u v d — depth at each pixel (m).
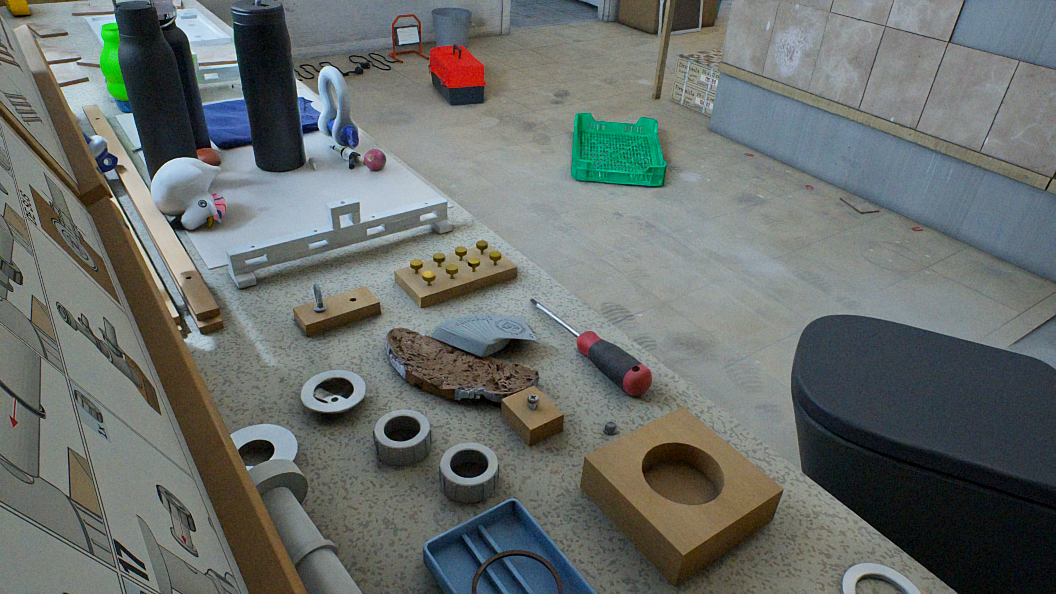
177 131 1.012
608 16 5.430
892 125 2.824
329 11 4.209
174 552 0.200
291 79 1.082
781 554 0.590
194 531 0.225
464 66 3.623
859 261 2.586
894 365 1.295
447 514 0.606
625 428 0.703
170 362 0.321
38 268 0.263
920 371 1.284
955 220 2.751
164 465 0.242
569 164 3.174
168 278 0.878
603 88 4.097
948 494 1.153
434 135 3.373
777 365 2.058
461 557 0.568
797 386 1.252
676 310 2.265
